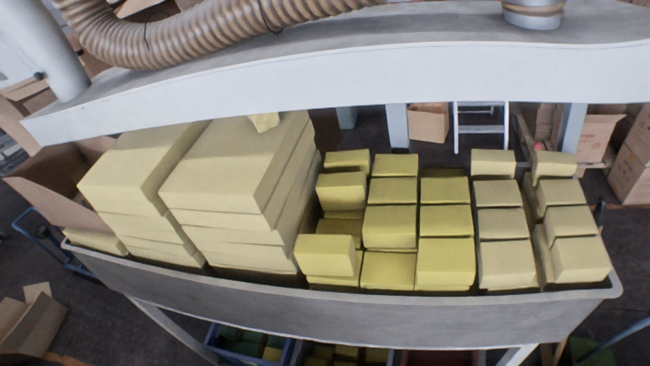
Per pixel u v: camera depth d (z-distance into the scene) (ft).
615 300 4.631
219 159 1.831
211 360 4.432
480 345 2.021
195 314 2.708
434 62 1.306
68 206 2.290
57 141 2.271
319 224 2.154
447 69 1.313
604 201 1.557
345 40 1.432
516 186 1.882
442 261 1.603
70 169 2.926
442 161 8.559
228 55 1.658
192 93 1.670
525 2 1.161
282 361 3.803
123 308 6.898
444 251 1.642
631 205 5.936
